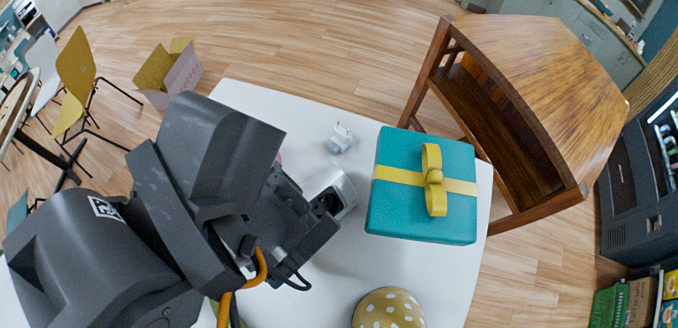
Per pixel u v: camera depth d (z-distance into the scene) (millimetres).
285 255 201
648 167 494
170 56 1430
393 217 257
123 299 53
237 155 114
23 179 1214
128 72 1653
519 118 661
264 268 129
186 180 96
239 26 1787
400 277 315
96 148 1312
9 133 514
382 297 273
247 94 468
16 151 1389
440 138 298
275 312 298
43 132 1456
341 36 1663
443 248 330
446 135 1270
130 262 64
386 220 256
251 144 117
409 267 321
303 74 1487
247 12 1891
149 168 95
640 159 577
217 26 1818
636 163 614
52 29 2362
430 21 1794
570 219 989
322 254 335
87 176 1213
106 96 1546
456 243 249
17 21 1532
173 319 75
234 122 104
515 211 586
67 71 660
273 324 290
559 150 387
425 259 324
